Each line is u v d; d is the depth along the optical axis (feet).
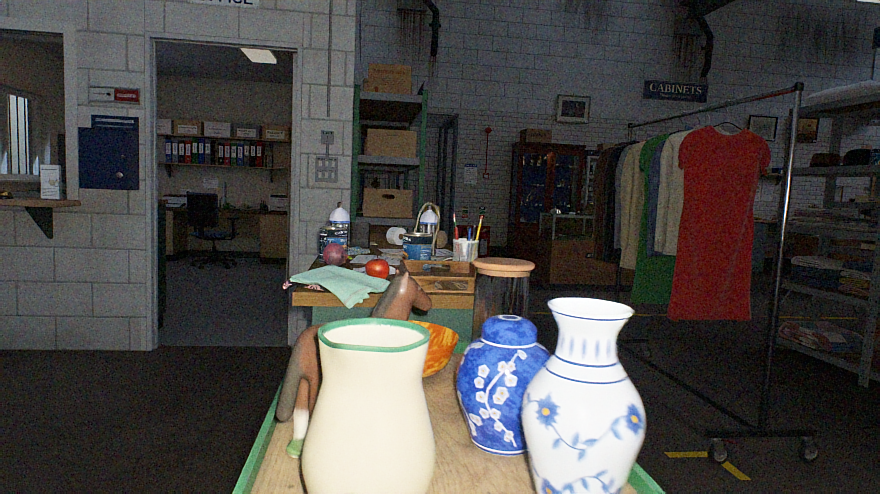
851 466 8.065
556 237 21.671
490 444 2.523
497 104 27.826
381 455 1.736
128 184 11.007
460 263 5.348
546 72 27.972
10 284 11.437
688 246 9.040
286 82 26.106
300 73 11.723
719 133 8.925
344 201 12.122
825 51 29.784
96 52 11.182
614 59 28.346
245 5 11.434
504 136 28.051
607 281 22.029
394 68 12.475
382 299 2.709
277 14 11.543
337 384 1.781
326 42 11.729
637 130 28.911
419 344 1.815
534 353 2.504
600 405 1.716
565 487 1.774
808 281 13.666
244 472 2.133
